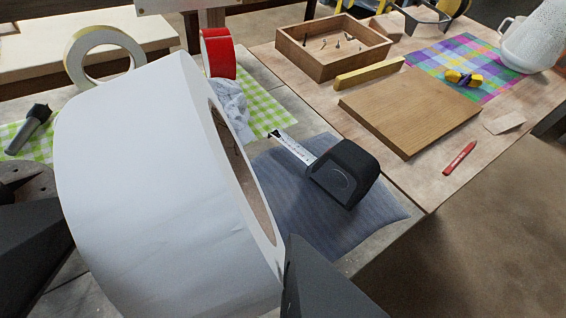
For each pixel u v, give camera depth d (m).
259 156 0.463
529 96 0.776
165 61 0.095
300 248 0.094
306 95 0.663
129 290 0.076
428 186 0.531
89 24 0.712
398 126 0.603
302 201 0.418
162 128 0.077
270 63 0.731
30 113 0.431
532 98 0.771
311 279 0.078
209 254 0.077
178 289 0.078
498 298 1.225
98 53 0.646
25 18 0.402
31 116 0.431
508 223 1.483
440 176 0.550
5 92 0.600
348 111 0.635
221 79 0.501
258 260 0.080
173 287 0.078
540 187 1.674
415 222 0.419
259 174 0.440
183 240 0.075
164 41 0.717
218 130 0.152
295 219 0.398
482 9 2.412
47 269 0.077
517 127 0.676
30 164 0.392
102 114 0.083
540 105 0.753
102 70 0.686
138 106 0.082
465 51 0.901
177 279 0.077
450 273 1.272
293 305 0.073
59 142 0.081
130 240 0.074
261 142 0.484
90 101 0.089
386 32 0.857
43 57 0.608
